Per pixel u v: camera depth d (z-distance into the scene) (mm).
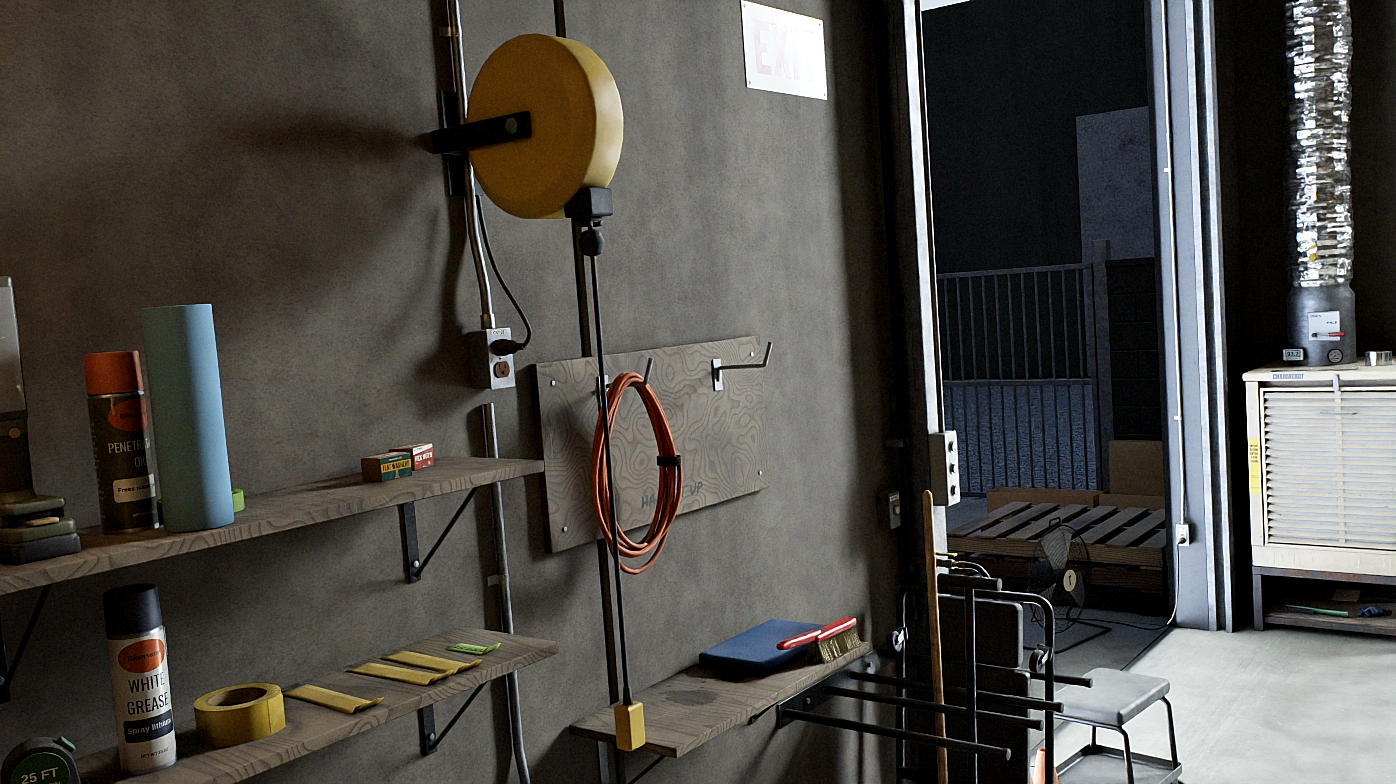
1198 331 5766
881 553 3304
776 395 2900
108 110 1624
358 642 1938
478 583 2141
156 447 1495
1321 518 5611
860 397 3219
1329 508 5592
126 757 1507
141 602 1500
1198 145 5680
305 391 1863
